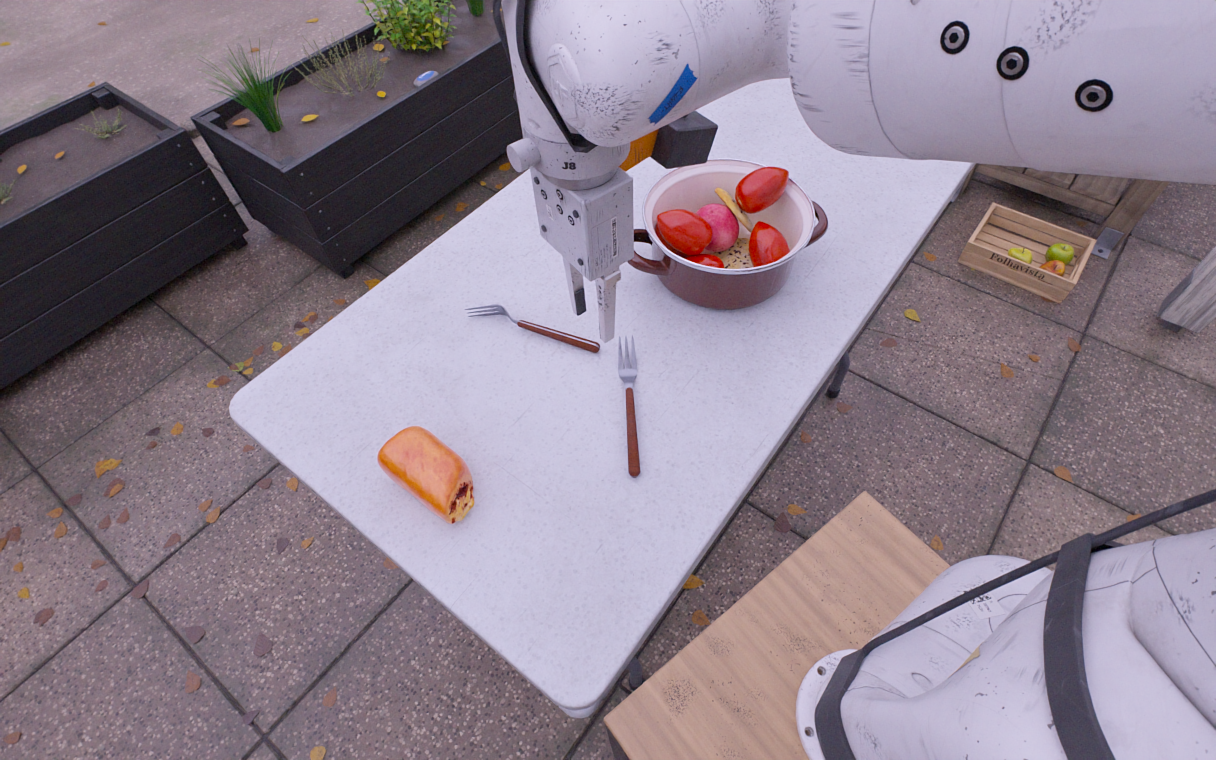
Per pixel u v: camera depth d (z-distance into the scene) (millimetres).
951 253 1994
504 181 2279
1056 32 155
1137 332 1788
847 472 1564
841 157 1098
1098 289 1887
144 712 1300
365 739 1258
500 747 1242
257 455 1647
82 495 1595
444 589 683
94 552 1506
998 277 1921
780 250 878
